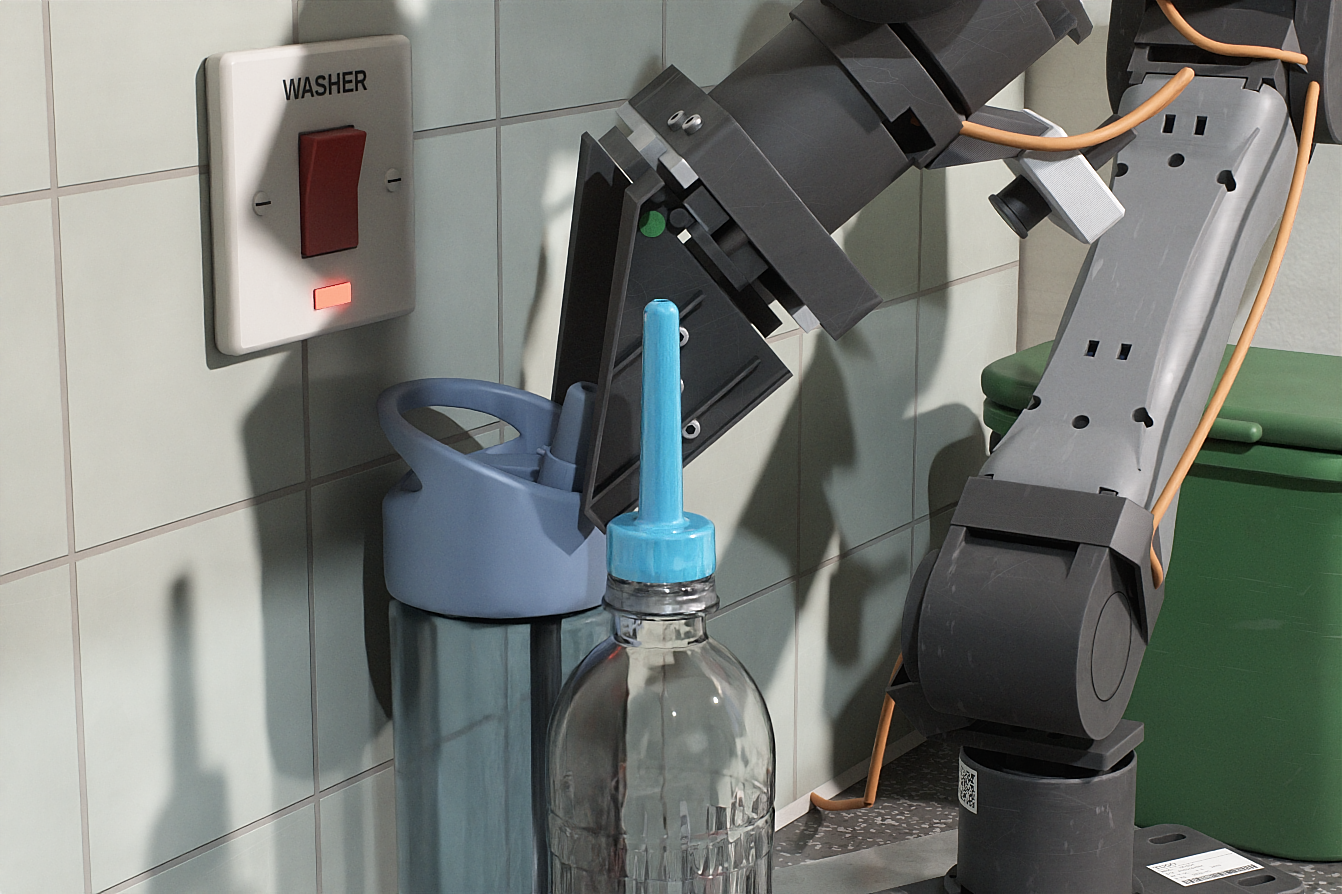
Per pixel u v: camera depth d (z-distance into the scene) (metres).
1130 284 0.979
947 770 1.175
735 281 0.788
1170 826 1.043
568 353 0.866
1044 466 0.935
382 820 0.885
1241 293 1.006
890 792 1.149
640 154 0.781
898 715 1.195
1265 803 1.072
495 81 0.888
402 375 0.865
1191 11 1.035
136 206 0.754
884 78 0.791
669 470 0.751
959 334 1.199
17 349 0.723
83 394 0.746
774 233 0.778
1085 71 1.211
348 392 0.843
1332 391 1.061
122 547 0.766
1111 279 0.984
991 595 0.910
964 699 0.922
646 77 0.963
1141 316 0.969
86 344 0.744
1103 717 0.921
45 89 0.720
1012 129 0.820
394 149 0.833
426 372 0.875
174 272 0.770
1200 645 1.069
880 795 1.145
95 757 0.767
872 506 1.149
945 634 0.915
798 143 0.795
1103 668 0.916
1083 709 0.903
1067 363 0.968
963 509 0.935
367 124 0.820
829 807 1.113
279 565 0.825
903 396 1.161
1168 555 0.953
